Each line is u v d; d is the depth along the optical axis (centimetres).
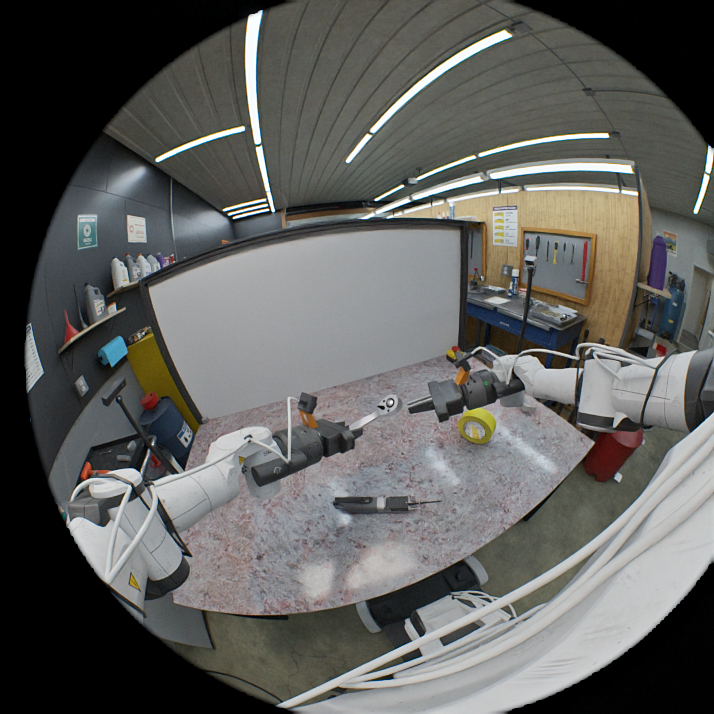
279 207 548.6
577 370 30.7
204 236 290.8
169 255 170.2
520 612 46.0
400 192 606.0
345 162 315.1
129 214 70.9
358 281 90.2
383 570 36.4
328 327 93.2
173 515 11.6
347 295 90.8
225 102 61.5
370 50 51.9
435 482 59.0
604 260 106.9
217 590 21.1
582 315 136.6
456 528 45.4
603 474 96.4
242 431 30.9
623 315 105.6
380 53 56.8
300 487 57.7
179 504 13.2
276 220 585.0
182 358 67.5
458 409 48.6
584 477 107.6
